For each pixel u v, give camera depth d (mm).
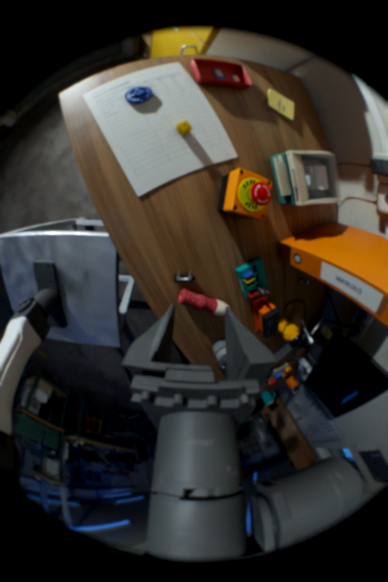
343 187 277
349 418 459
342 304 495
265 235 322
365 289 153
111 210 216
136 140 161
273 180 257
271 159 221
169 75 80
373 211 216
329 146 219
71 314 323
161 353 110
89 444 1003
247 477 2332
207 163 215
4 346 96
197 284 339
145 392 74
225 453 55
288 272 401
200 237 288
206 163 215
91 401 1697
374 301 139
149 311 1190
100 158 160
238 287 375
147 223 248
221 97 133
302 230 342
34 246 211
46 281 252
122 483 2192
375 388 216
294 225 328
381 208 169
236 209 220
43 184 479
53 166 448
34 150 292
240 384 76
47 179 476
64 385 1381
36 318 183
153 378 83
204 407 75
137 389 75
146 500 1416
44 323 203
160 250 280
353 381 323
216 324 419
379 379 205
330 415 671
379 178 126
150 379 82
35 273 231
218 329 431
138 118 136
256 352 99
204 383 79
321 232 314
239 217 286
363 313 346
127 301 600
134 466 3206
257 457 4082
